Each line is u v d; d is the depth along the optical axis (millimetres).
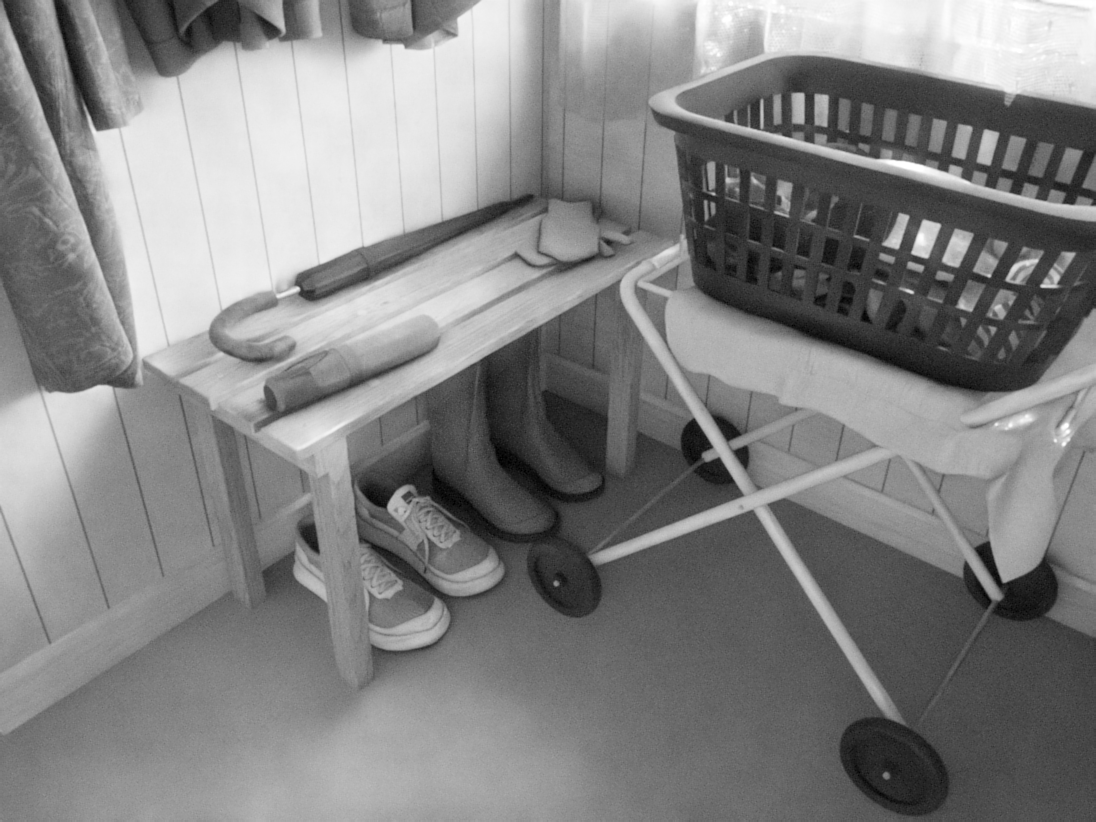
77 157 1023
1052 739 1376
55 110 989
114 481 1364
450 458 1731
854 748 1277
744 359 1194
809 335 1194
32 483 1269
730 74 1249
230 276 1392
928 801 1223
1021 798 1297
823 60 1328
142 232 1263
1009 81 1295
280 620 1544
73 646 1395
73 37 984
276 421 1187
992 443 1000
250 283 1423
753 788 1304
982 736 1379
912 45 1313
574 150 1807
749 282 1179
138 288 1287
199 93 1255
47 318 1054
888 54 1329
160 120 1227
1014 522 1037
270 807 1271
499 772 1319
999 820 1270
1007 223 934
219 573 1563
